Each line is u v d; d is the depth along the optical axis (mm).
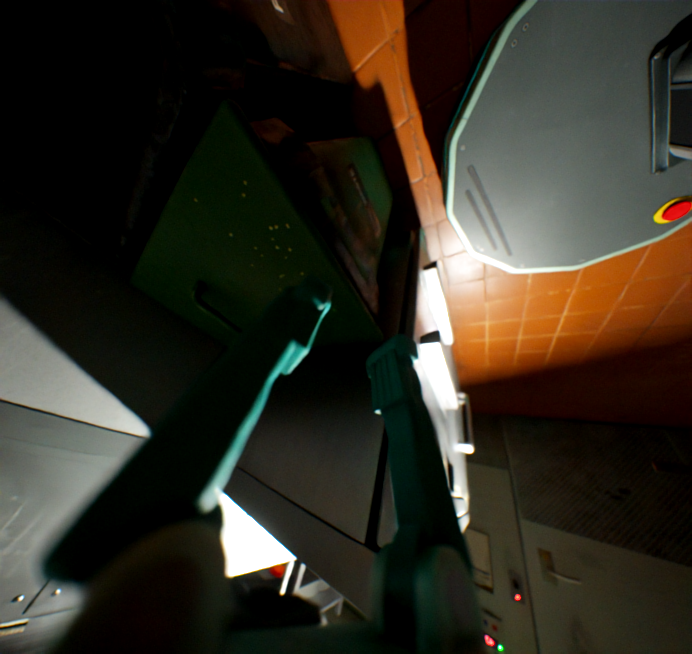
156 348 421
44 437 279
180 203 185
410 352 100
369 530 172
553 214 363
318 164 192
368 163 425
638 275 597
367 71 433
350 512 184
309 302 81
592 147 280
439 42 373
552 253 418
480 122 298
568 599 1007
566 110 261
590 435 1399
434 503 56
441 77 410
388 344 106
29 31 205
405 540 52
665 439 1194
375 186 444
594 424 1426
